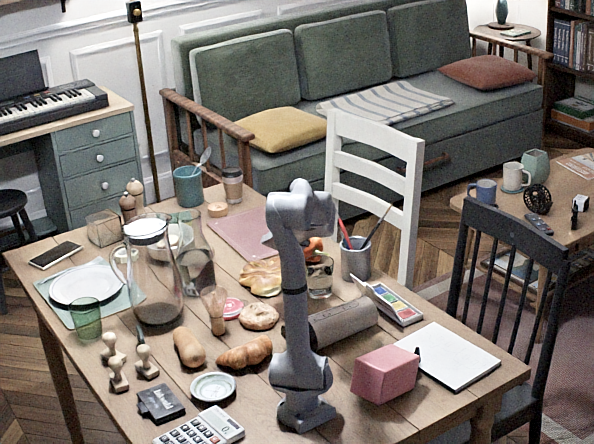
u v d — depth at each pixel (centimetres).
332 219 173.3
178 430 160.7
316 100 432.6
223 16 420.7
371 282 210.1
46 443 269.2
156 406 167.5
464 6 467.0
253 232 236.6
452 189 430.9
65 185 359.5
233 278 215.8
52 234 403.3
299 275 150.0
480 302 333.3
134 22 369.2
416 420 162.2
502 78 427.5
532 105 440.5
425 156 408.3
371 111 404.9
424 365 176.2
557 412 269.6
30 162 389.7
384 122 391.2
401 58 450.3
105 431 274.5
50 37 371.9
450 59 470.3
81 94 360.2
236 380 177.0
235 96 399.8
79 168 360.4
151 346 189.7
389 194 403.8
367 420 163.1
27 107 350.9
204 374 175.6
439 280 350.3
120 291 211.2
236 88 398.8
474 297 336.9
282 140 361.2
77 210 367.3
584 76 456.4
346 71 431.7
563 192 322.2
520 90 435.0
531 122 445.3
